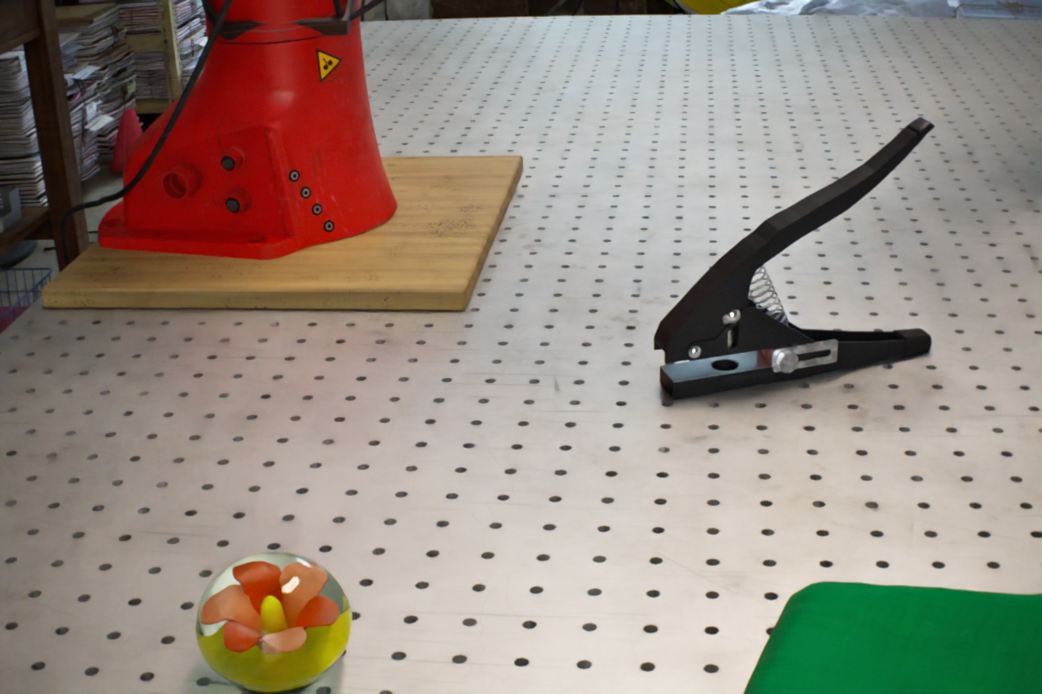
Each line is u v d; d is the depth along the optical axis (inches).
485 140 48.02
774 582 22.56
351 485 26.32
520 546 24.05
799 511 24.57
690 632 21.45
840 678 18.94
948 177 42.03
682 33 63.60
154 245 37.45
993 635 19.25
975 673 18.79
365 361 31.52
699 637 21.31
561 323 32.94
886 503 24.61
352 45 36.91
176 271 35.99
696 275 35.35
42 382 31.34
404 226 38.25
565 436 27.71
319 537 24.63
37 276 123.47
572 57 59.72
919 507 24.60
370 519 25.13
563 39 63.39
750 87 53.46
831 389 28.98
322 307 34.40
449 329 32.96
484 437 27.85
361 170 37.82
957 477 25.28
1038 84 52.90
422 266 35.30
